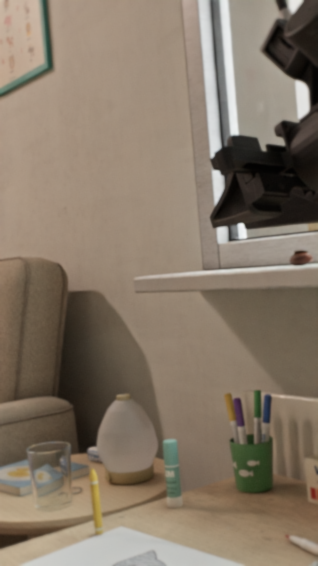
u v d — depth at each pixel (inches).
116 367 67.83
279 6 21.63
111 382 68.74
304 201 22.56
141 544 37.22
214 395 57.06
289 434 47.60
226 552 35.34
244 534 37.44
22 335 65.58
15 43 77.07
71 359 74.35
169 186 59.27
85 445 73.61
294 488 44.11
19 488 49.77
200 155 55.93
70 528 40.44
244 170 19.85
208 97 55.02
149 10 59.36
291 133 20.55
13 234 82.31
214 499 43.31
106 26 64.36
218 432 57.06
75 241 71.72
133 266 64.26
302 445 46.77
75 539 38.72
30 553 37.29
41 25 72.19
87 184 69.08
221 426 56.72
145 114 60.98
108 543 37.73
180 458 61.24
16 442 60.24
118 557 35.80
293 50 20.55
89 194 68.95
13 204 81.67
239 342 54.27
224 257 54.77
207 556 35.02
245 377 54.08
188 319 58.80
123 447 49.71
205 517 40.40
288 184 20.39
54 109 72.73
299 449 47.34
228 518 39.95
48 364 66.90
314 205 22.32
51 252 75.73
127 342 66.03
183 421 60.48
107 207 66.71
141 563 34.84
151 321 62.83
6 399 65.24
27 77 75.41
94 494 38.95
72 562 35.65
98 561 35.51
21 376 65.50
